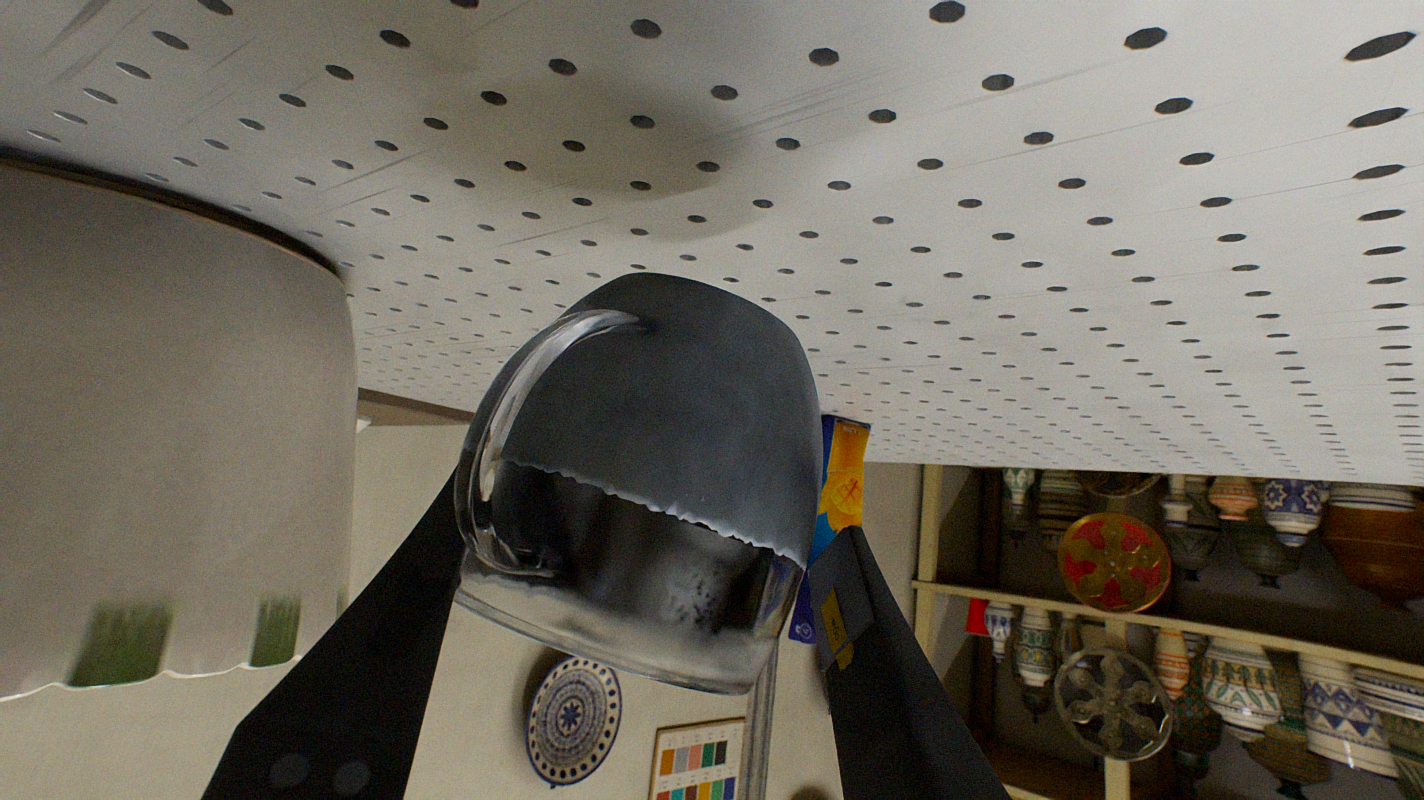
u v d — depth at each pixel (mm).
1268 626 2471
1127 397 414
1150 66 153
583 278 322
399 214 277
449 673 1393
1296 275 241
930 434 606
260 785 97
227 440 275
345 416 333
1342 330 283
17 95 231
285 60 188
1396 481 562
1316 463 532
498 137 211
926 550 2635
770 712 798
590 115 194
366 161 237
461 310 400
